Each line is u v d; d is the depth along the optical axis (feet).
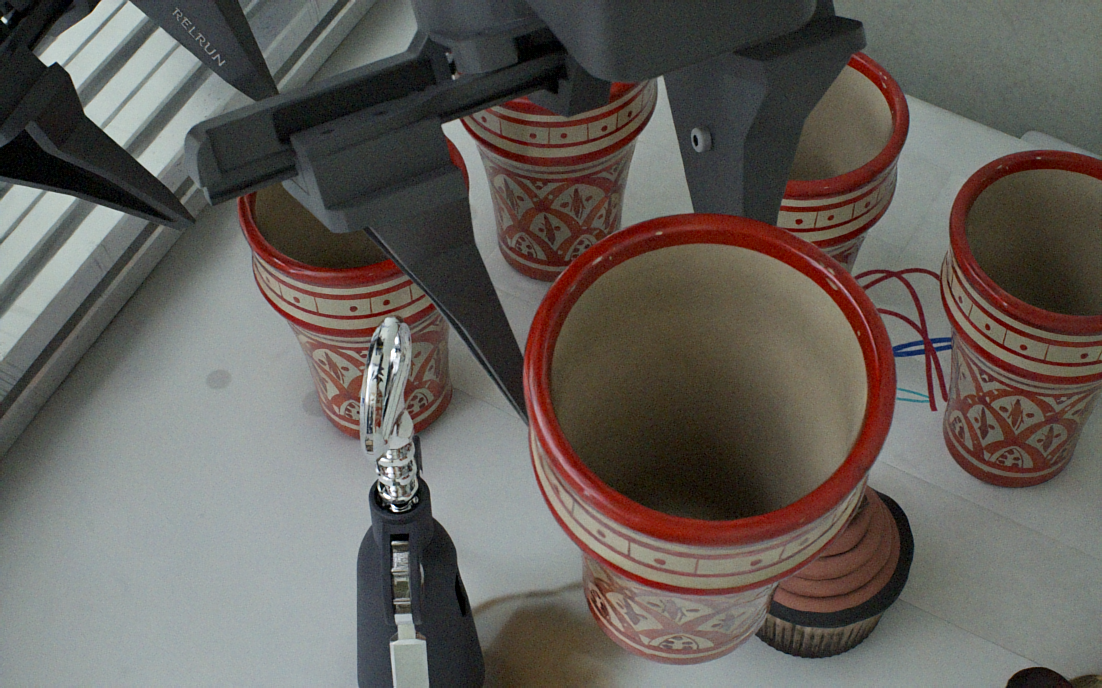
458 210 1.224
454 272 1.280
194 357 2.319
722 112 1.355
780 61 1.268
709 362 1.413
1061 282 2.095
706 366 1.417
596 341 1.352
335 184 1.196
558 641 2.034
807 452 1.382
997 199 2.009
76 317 2.295
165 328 2.352
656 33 0.990
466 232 1.257
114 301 2.345
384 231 1.202
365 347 2.023
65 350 2.271
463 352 2.315
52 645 2.040
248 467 2.203
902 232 2.439
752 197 1.356
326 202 1.198
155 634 2.049
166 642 2.042
